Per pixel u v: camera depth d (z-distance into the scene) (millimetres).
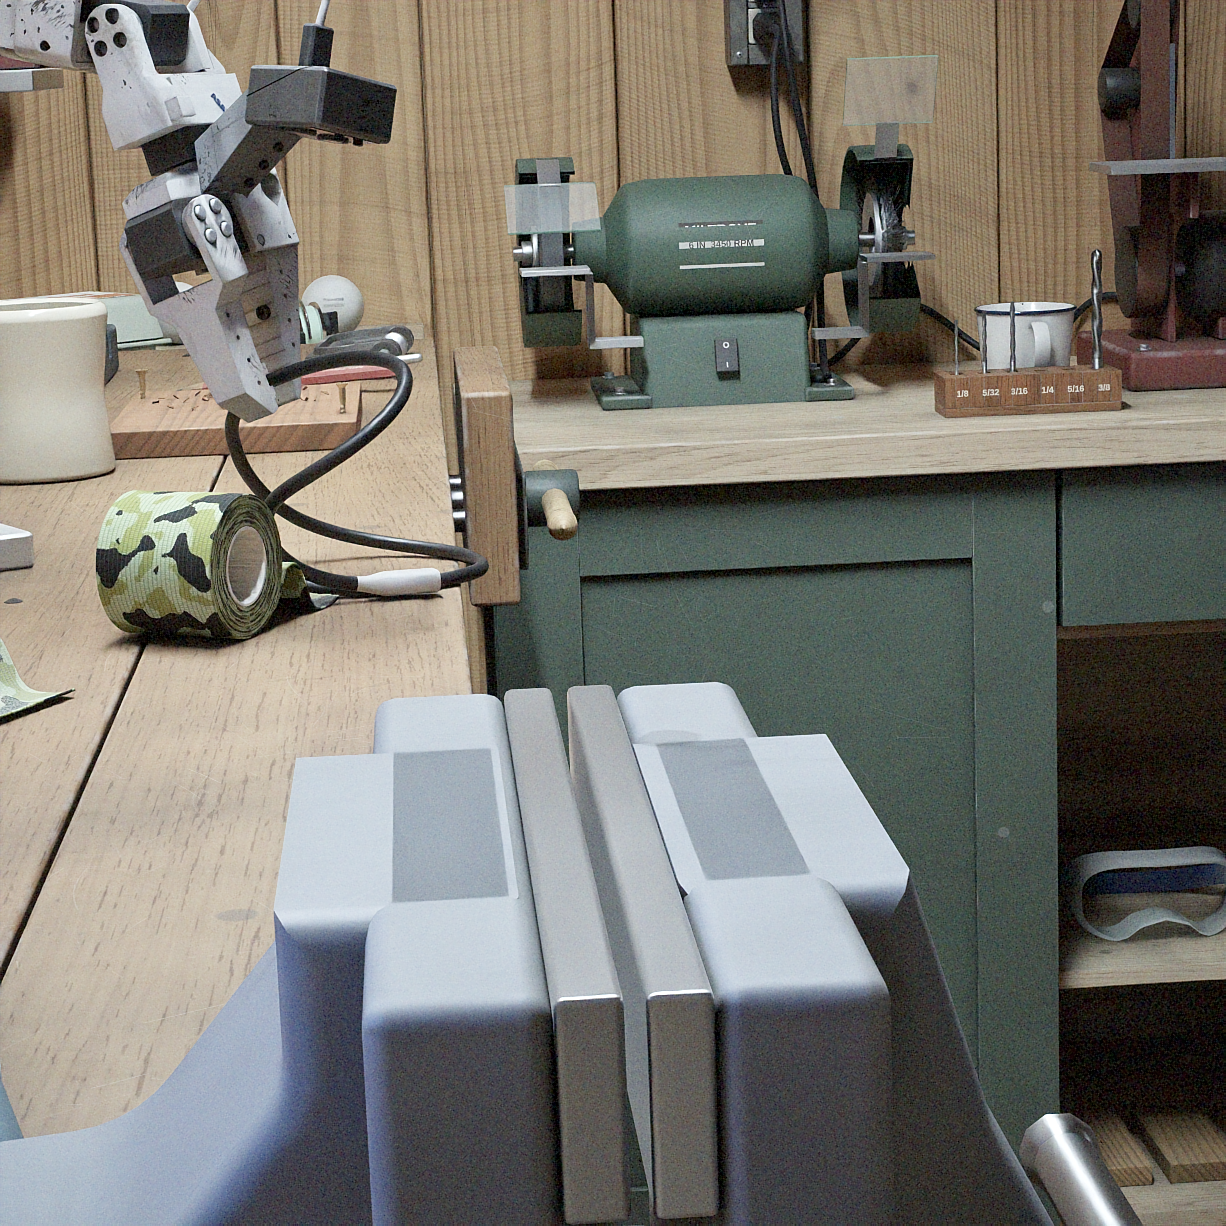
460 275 2800
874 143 2803
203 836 828
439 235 2791
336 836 348
